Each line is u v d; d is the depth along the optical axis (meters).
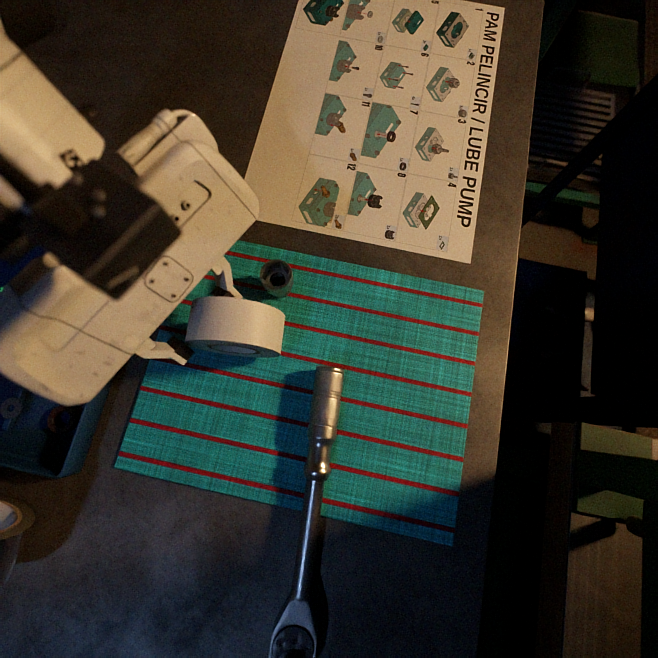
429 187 0.402
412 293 0.372
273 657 0.282
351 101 0.427
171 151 0.234
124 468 0.330
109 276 0.142
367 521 0.323
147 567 0.315
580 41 1.278
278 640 0.284
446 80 0.435
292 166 0.406
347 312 0.366
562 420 0.572
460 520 0.327
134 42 0.442
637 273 0.486
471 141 0.416
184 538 0.320
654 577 0.246
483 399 0.351
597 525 0.327
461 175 0.406
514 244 0.389
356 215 0.393
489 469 0.337
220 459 0.333
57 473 0.312
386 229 0.390
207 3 0.458
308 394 0.347
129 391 0.348
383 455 0.336
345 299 0.369
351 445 0.337
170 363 0.352
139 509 0.325
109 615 0.306
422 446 0.338
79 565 0.315
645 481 0.265
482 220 0.395
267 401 0.345
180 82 0.430
